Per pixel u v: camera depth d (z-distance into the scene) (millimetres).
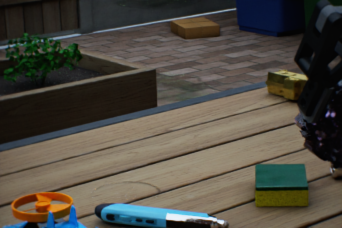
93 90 2671
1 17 5698
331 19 697
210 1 6634
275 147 1273
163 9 6406
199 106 1485
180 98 4432
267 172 1105
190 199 1097
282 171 1106
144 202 1093
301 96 764
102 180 1172
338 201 1073
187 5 6521
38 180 1179
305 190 1057
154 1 6349
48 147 1309
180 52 5412
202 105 1490
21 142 1335
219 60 5176
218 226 996
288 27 5728
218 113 1443
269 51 5353
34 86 2835
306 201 1060
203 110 1462
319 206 1060
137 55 5374
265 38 5709
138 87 2762
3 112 2515
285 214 1041
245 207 1066
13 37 5771
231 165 1209
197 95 4471
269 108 1458
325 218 1033
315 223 1024
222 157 1241
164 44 5647
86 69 3027
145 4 6310
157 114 1450
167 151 1271
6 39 5760
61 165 1231
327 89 747
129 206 1026
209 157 1243
